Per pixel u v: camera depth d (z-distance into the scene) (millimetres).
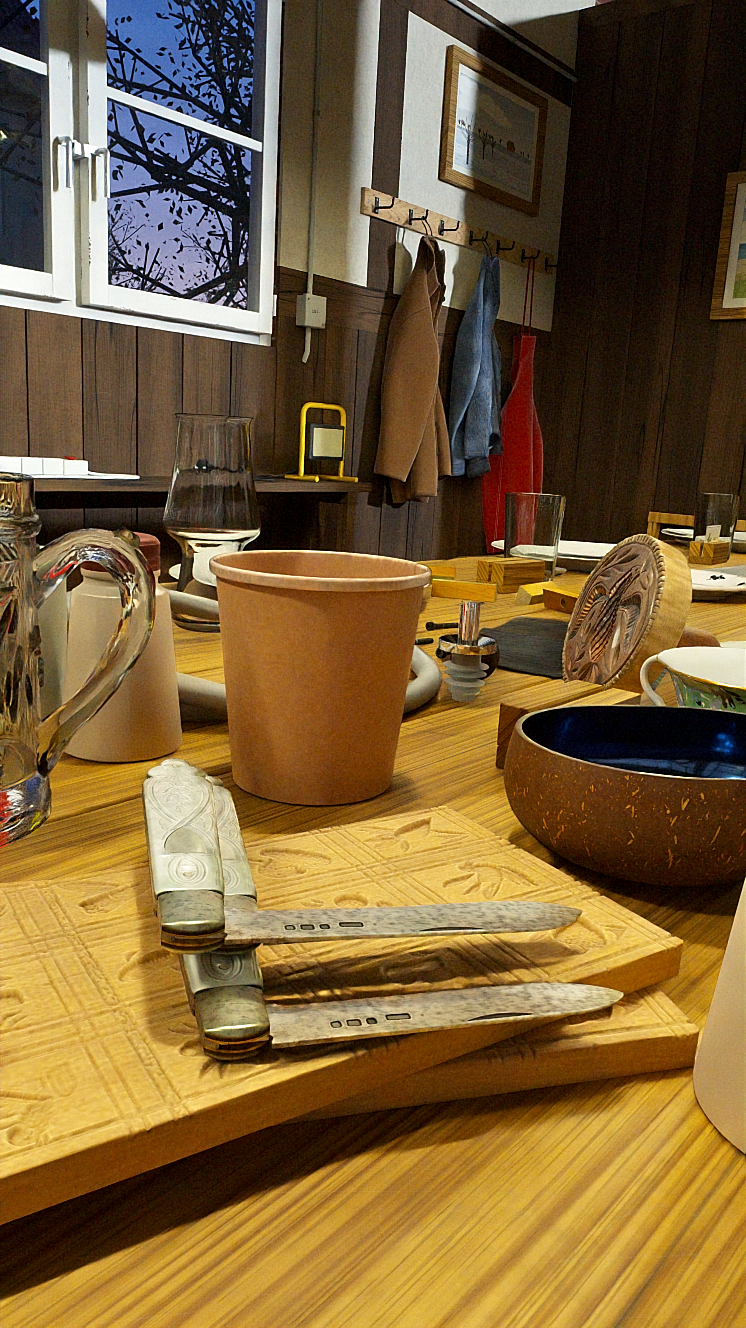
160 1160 197
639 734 438
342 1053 221
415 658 671
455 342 3647
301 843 335
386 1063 226
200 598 746
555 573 1277
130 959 255
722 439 3709
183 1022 229
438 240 3462
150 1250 190
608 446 4024
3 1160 183
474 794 455
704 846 330
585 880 369
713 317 3642
